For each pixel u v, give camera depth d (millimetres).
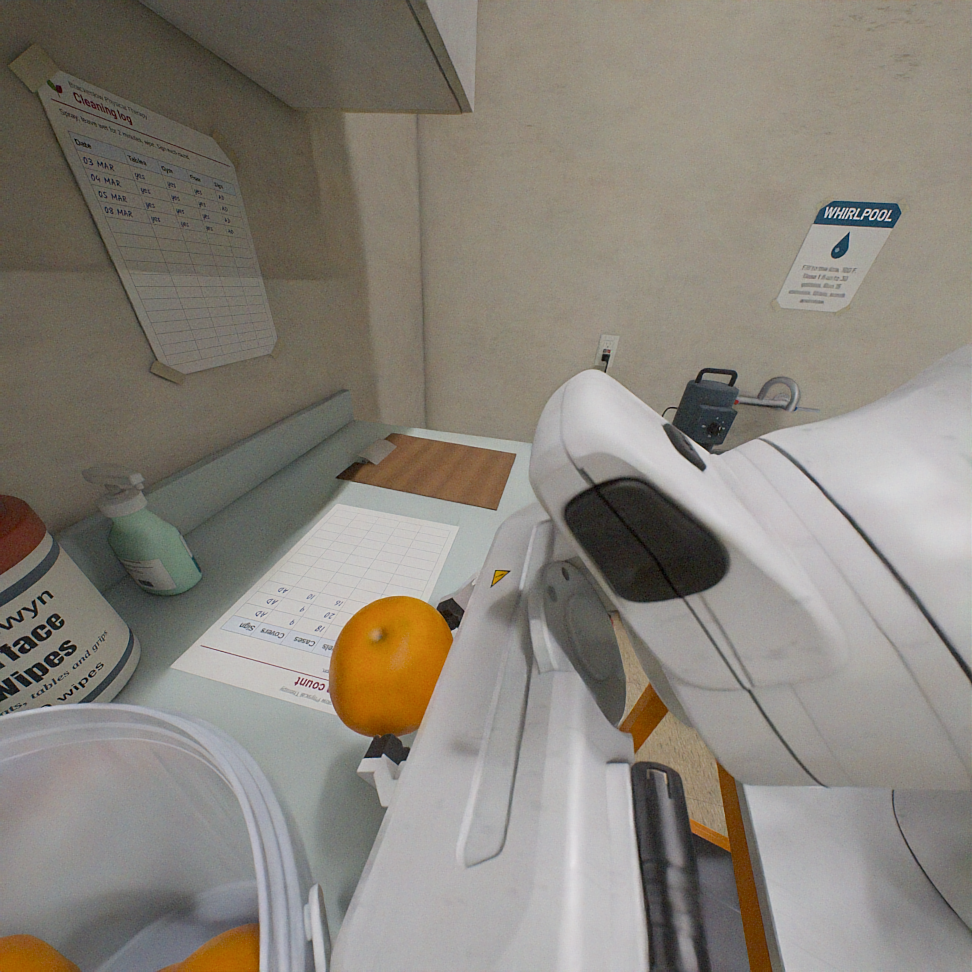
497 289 1218
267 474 595
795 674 62
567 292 1185
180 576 371
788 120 892
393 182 933
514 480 652
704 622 68
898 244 978
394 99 503
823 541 65
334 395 778
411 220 1083
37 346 316
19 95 285
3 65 275
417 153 1056
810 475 72
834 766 66
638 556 69
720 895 635
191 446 476
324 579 412
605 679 126
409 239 1089
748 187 970
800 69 845
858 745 62
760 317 1125
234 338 514
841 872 270
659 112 924
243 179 495
